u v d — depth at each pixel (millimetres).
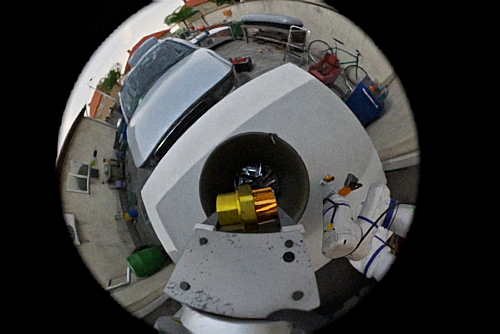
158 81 756
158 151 843
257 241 62
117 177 2044
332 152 406
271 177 473
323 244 146
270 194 109
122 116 3640
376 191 107
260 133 277
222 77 671
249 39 1915
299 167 246
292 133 478
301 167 241
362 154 333
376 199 99
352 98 649
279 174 426
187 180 598
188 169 606
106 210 1220
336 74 798
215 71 666
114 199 1740
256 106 549
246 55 1724
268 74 564
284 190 376
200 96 688
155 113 722
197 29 1179
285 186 369
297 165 251
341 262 647
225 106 603
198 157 597
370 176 293
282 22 573
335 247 111
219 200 112
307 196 223
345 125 388
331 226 158
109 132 2242
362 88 385
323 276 691
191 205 568
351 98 666
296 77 507
